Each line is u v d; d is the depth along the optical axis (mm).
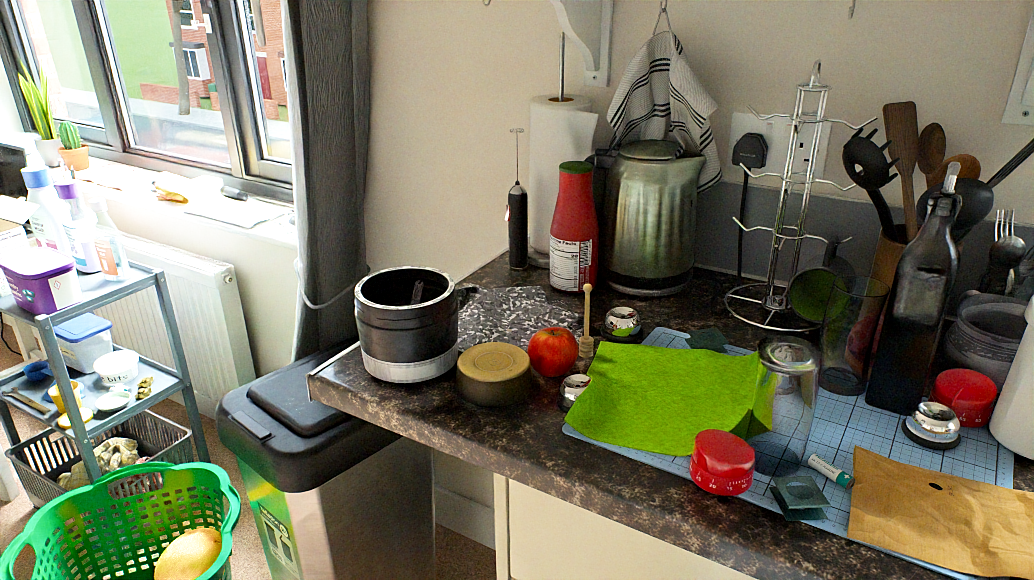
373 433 1397
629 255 1149
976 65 968
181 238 2142
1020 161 902
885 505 731
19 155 1854
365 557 1523
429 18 1394
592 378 896
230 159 2199
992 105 975
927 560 671
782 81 1102
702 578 769
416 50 1438
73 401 1657
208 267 1991
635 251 1141
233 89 2098
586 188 1128
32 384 1916
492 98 1387
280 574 1572
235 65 2054
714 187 1213
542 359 940
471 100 1414
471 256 1568
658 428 855
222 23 2017
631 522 766
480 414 894
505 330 1067
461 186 1509
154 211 2129
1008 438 807
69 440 2076
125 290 1708
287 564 1508
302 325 1667
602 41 1215
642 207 1111
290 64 1474
